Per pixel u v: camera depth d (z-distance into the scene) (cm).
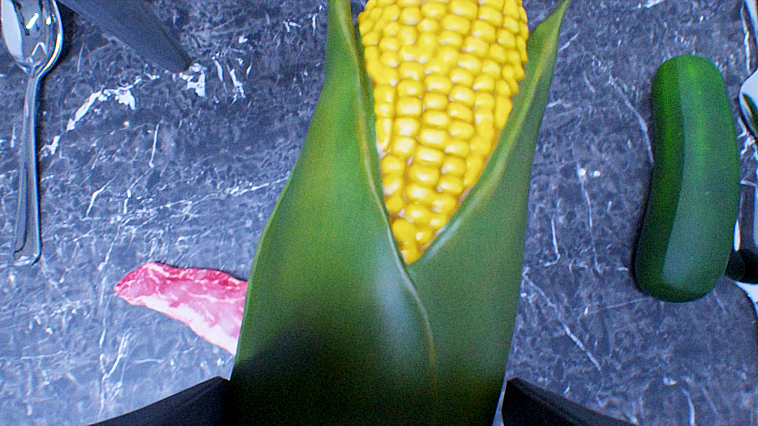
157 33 10.8
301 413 12.0
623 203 39.1
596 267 38.3
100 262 38.5
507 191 12.5
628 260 38.4
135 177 39.6
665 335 37.4
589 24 41.8
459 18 12.6
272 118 40.4
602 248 38.5
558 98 40.6
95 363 37.2
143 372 37.0
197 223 39.0
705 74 36.8
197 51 41.5
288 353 12.3
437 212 11.9
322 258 12.0
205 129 40.3
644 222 37.1
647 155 39.8
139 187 39.5
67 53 41.5
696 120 35.9
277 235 13.7
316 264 12.1
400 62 12.5
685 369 37.0
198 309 36.9
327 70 13.7
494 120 12.5
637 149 39.9
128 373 37.0
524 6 42.1
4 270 38.4
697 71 36.9
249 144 40.1
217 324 36.6
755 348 37.2
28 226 38.6
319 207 12.3
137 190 39.4
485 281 12.3
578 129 40.2
